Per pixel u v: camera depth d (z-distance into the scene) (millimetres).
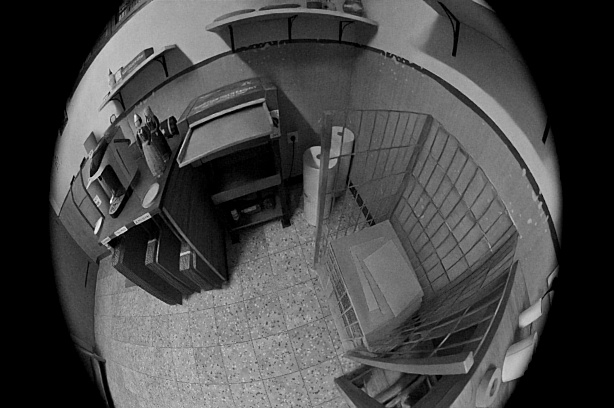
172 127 677
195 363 753
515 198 210
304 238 1315
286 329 958
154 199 459
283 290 1100
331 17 572
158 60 419
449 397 110
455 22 170
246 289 1094
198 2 332
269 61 802
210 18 453
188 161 490
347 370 799
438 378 516
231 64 727
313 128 1267
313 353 873
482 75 202
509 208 245
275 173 1071
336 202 1501
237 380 741
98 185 444
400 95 678
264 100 668
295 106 1089
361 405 337
